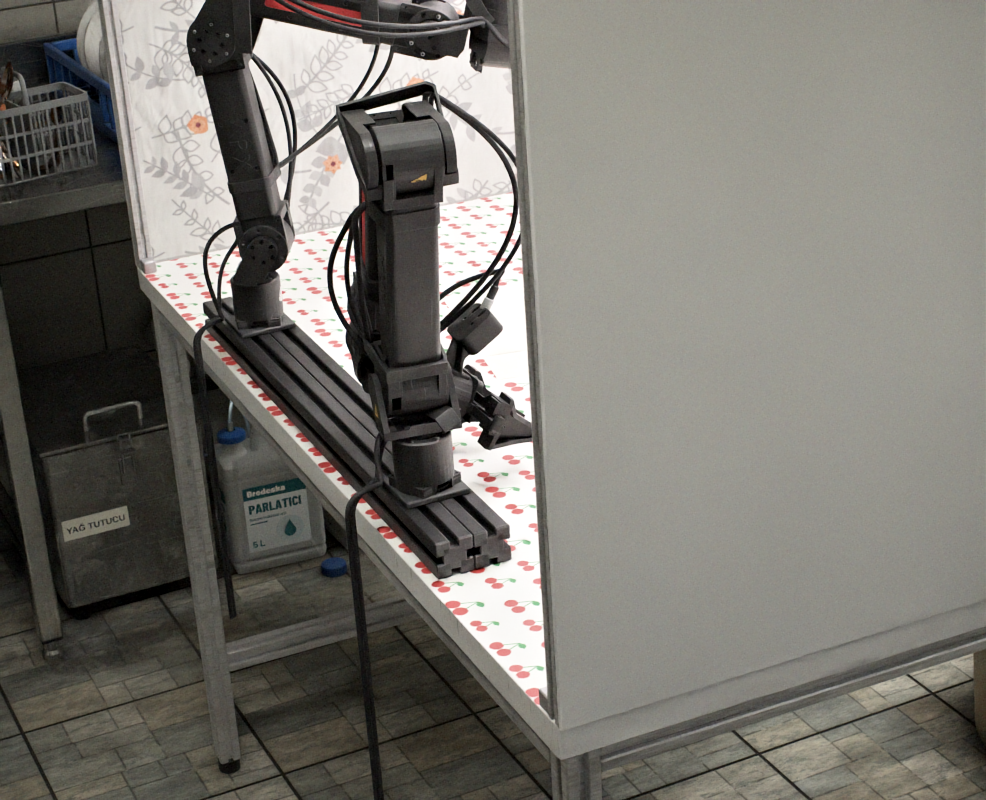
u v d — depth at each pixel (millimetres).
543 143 1452
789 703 1780
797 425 1648
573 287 1507
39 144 3298
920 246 1634
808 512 1687
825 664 1767
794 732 3128
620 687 1669
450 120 2918
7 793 3104
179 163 2766
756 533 1671
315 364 2325
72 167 3235
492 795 3022
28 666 3455
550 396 1534
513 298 2592
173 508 3577
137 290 4011
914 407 1695
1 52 3684
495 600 1868
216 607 2998
